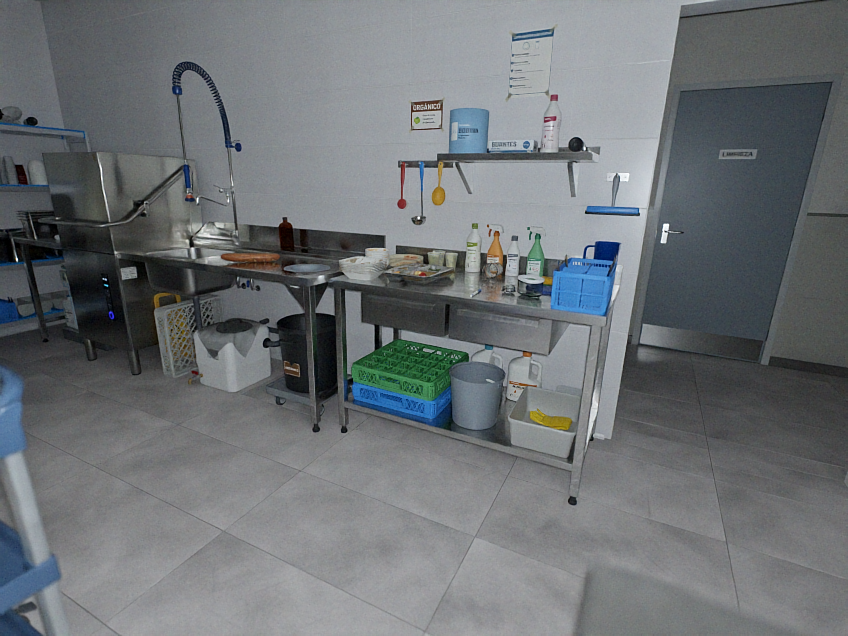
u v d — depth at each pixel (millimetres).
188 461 2231
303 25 2745
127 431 2484
